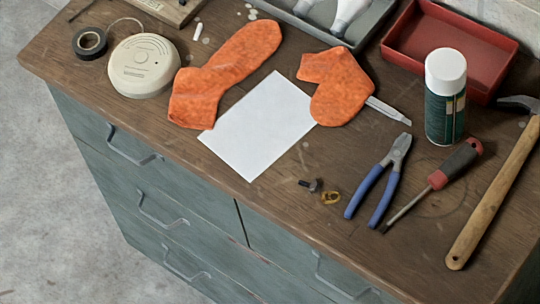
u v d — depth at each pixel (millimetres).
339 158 1755
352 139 1769
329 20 1891
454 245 1631
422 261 1645
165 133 1825
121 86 1858
